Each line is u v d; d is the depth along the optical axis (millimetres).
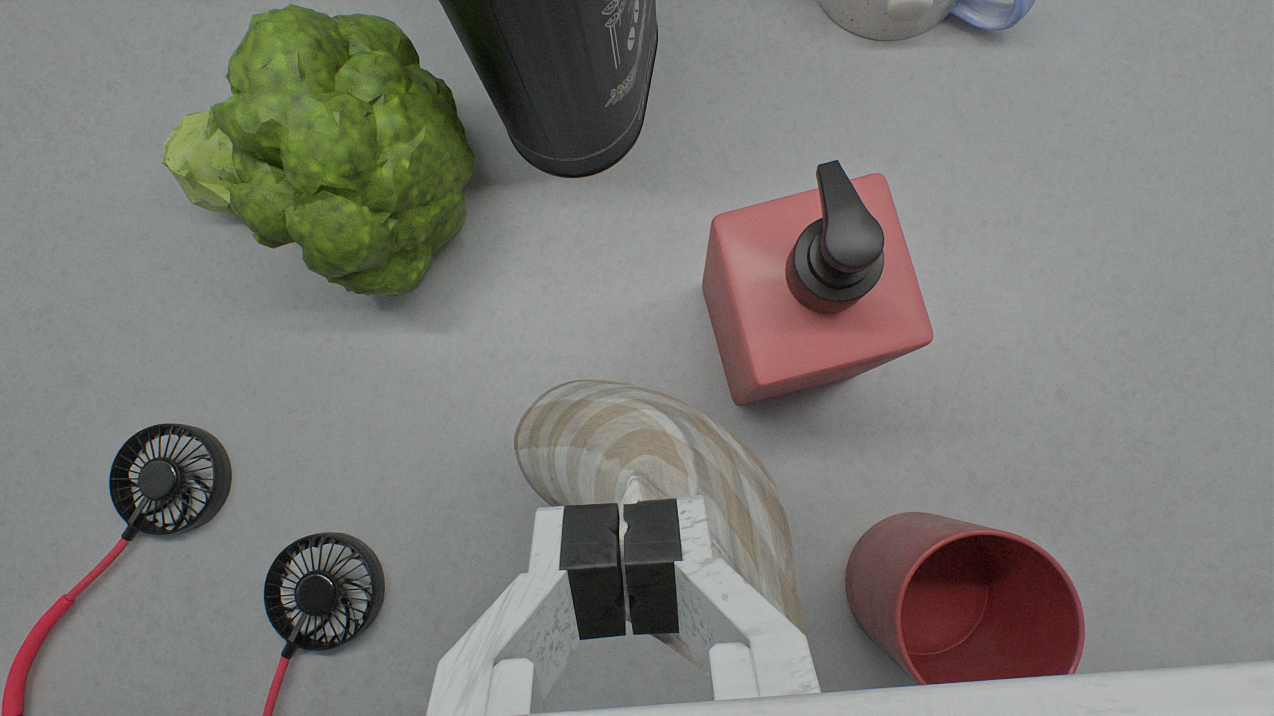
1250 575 409
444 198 381
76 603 442
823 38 454
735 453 242
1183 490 415
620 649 423
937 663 393
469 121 461
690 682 419
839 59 452
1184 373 422
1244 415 418
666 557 119
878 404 429
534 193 454
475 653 105
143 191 467
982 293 433
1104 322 427
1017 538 324
